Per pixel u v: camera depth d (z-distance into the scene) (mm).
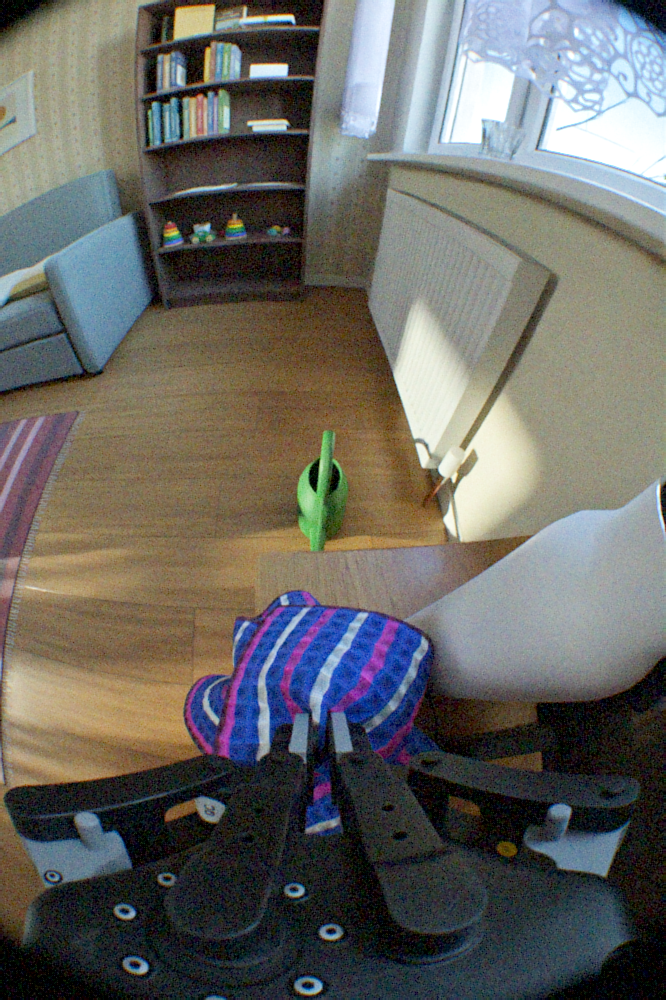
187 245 1195
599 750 90
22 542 699
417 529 874
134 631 642
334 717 98
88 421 996
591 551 69
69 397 1065
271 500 885
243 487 900
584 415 385
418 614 198
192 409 1057
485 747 151
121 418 1013
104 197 858
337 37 418
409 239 771
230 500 873
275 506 876
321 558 267
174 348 1267
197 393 1105
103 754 448
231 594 730
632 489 300
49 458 881
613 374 316
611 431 334
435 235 609
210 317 1436
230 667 633
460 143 627
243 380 1160
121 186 968
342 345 1345
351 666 115
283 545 815
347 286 1757
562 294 380
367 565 267
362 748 78
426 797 51
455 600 141
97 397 1070
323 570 262
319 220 1382
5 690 449
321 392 1151
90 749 445
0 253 813
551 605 72
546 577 78
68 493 823
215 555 781
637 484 292
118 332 1189
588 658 59
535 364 487
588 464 384
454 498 848
